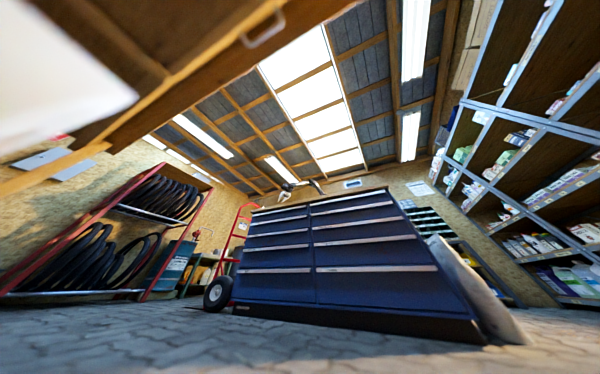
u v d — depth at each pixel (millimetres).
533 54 882
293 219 1202
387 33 1764
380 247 806
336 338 551
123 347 452
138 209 1612
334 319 698
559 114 882
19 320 727
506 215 1557
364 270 742
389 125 2710
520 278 1574
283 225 1201
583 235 1036
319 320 718
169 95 517
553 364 390
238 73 460
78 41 402
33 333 558
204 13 308
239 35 377
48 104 118
